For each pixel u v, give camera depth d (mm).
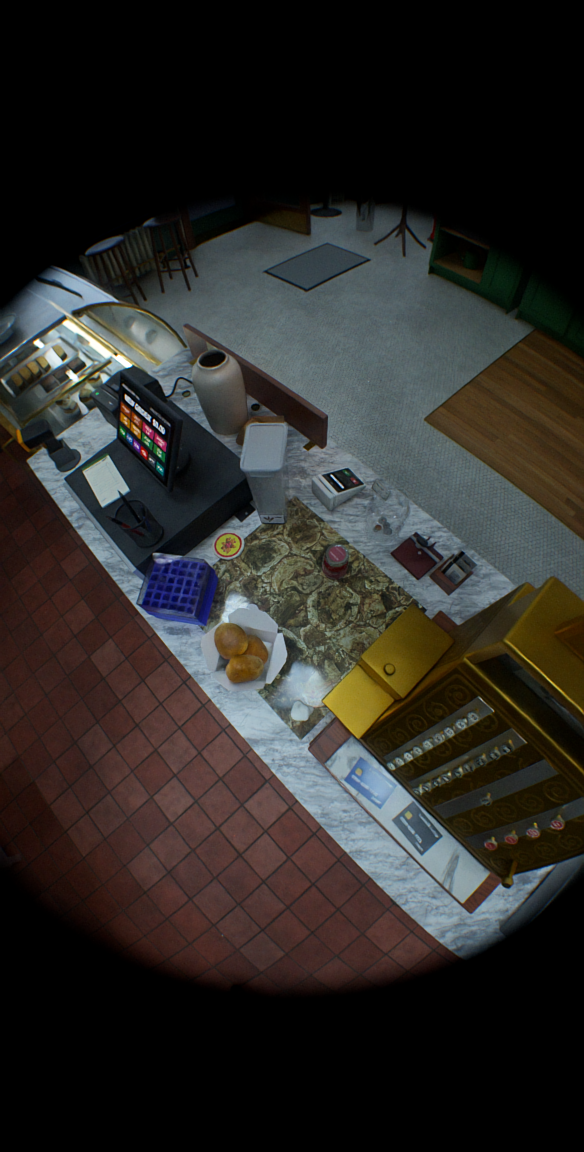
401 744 572
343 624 901
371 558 959
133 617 1916
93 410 1214
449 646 577
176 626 923
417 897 687
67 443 1167
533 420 2244
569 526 1963
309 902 1425
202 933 1391
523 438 2192
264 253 3142
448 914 669
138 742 1694
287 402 1044
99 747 1692
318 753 682
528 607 347
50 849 1527
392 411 2307
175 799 1599
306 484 1049
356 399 2358
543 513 2000
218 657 824
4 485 2298
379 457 2183
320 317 2697
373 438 2236
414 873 706
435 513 2031
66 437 1177
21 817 1581
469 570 843
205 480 942
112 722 1731
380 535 980
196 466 960
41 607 1965
